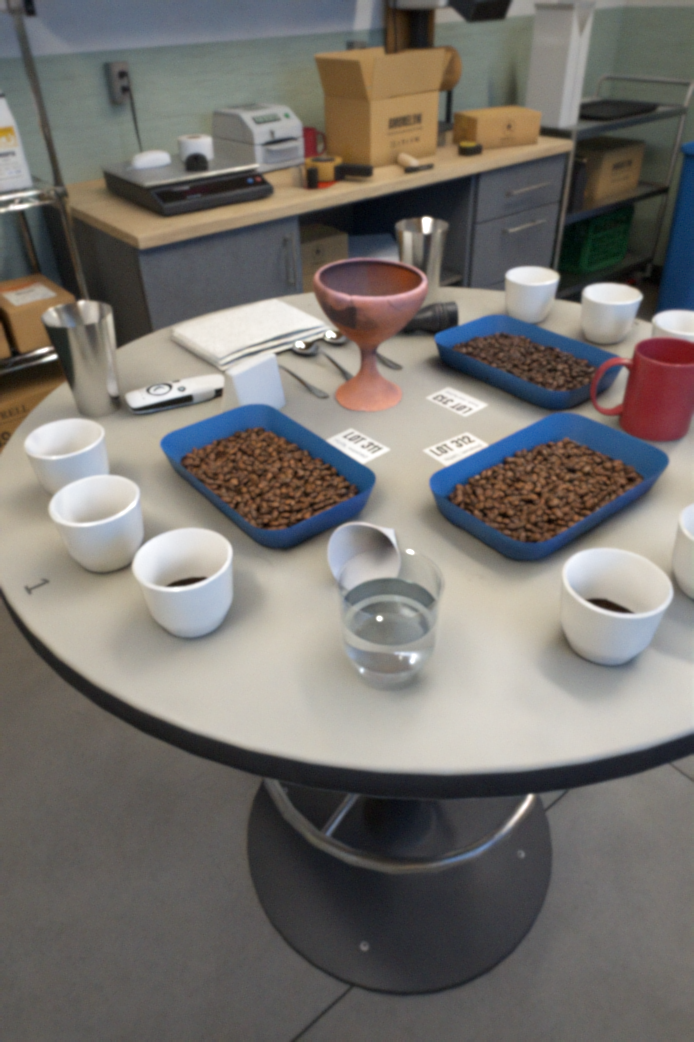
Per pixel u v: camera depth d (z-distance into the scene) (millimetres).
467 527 720
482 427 902
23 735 1667
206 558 652
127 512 665
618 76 3444
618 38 3565
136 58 2276
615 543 714
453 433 892
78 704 1734
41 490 815
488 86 3196
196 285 2002
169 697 575
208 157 2178
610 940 1286
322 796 1490
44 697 1754
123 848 1444
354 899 1326
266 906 1334
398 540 726
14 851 1446
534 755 524
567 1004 1209
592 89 3614
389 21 2710
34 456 746
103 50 2211
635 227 3863
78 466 757
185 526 754
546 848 1407
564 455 823
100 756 1616
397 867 1085
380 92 2271
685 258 3207
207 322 1149
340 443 879
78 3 2119
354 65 2215
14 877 1404
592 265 3444
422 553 709
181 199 1967
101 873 1405
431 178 2324
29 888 1386
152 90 2347
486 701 564
